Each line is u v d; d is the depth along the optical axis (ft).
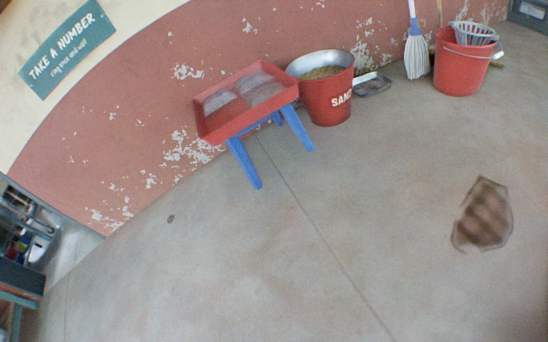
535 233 1.325
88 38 1.213
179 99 2.273
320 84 2.175
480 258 1.423
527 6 3.356
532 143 1.816
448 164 2.027
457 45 1.936
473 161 1.954
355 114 2.852
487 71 2.793
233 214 2.385
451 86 2.482
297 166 2.556
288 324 1.563
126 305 1.966
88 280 2.364
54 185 1.795
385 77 3.087
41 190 1.680
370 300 1.526
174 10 1.574
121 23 1.353
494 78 2.647
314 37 2.588
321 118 2.714
